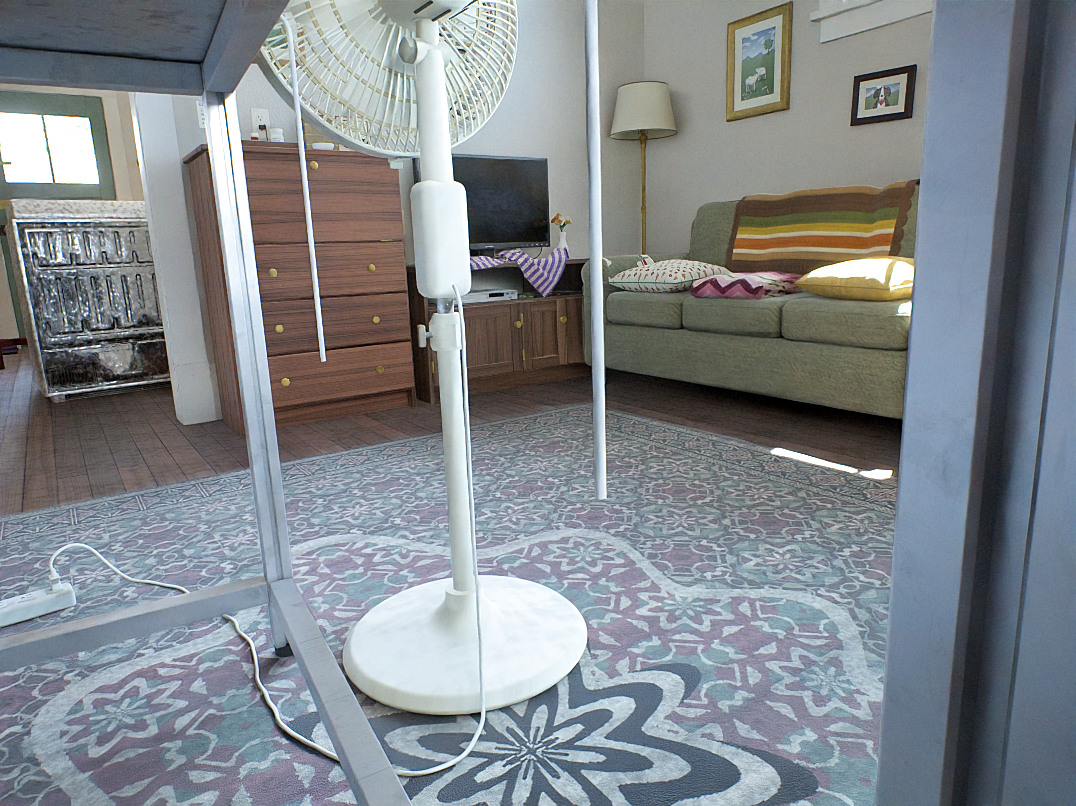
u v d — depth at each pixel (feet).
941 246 0.411
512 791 2.820
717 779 2.843
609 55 12.645
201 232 8.967
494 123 11.535
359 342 9.378
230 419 9.257
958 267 0.404
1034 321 0.394
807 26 10.380
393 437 8.442
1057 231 0.379
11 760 3.107
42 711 3.442
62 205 11.145
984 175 0.385
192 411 9.496
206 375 9.528
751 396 9.932
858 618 4.004
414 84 3.664
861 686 3.397
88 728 3.303
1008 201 0.380
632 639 3.877
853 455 7.069
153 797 2.860
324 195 8.826
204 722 3.314
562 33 12.017
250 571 4.904
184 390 9.401
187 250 9.191
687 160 12.628
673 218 13.112
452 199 3.365
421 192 3.310
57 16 2.536
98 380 11.682
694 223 12.088
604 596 4.366
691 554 4.909
